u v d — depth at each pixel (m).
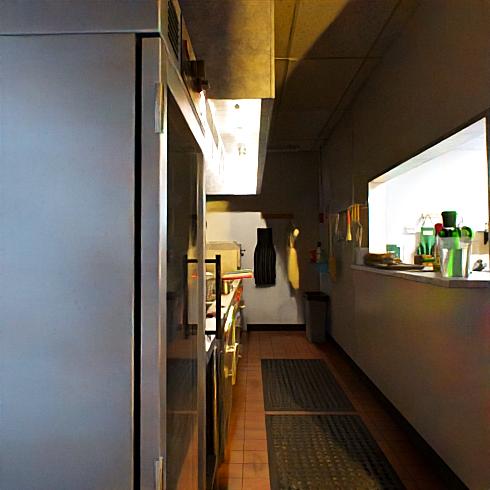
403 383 2.805
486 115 1.780
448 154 6.259
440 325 2.248
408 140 2.693
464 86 1.982
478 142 5.861
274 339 5.643
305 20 2.700
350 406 3.223
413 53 2.603
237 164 5.758
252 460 2.428
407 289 2.724
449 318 2.145
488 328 1.791
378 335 3.356
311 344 5.341
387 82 3.103
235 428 2.861
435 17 2.290
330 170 5.366
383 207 3.574
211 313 1.961
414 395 2.615
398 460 2.421
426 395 2.434
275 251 6.281
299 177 6.309
